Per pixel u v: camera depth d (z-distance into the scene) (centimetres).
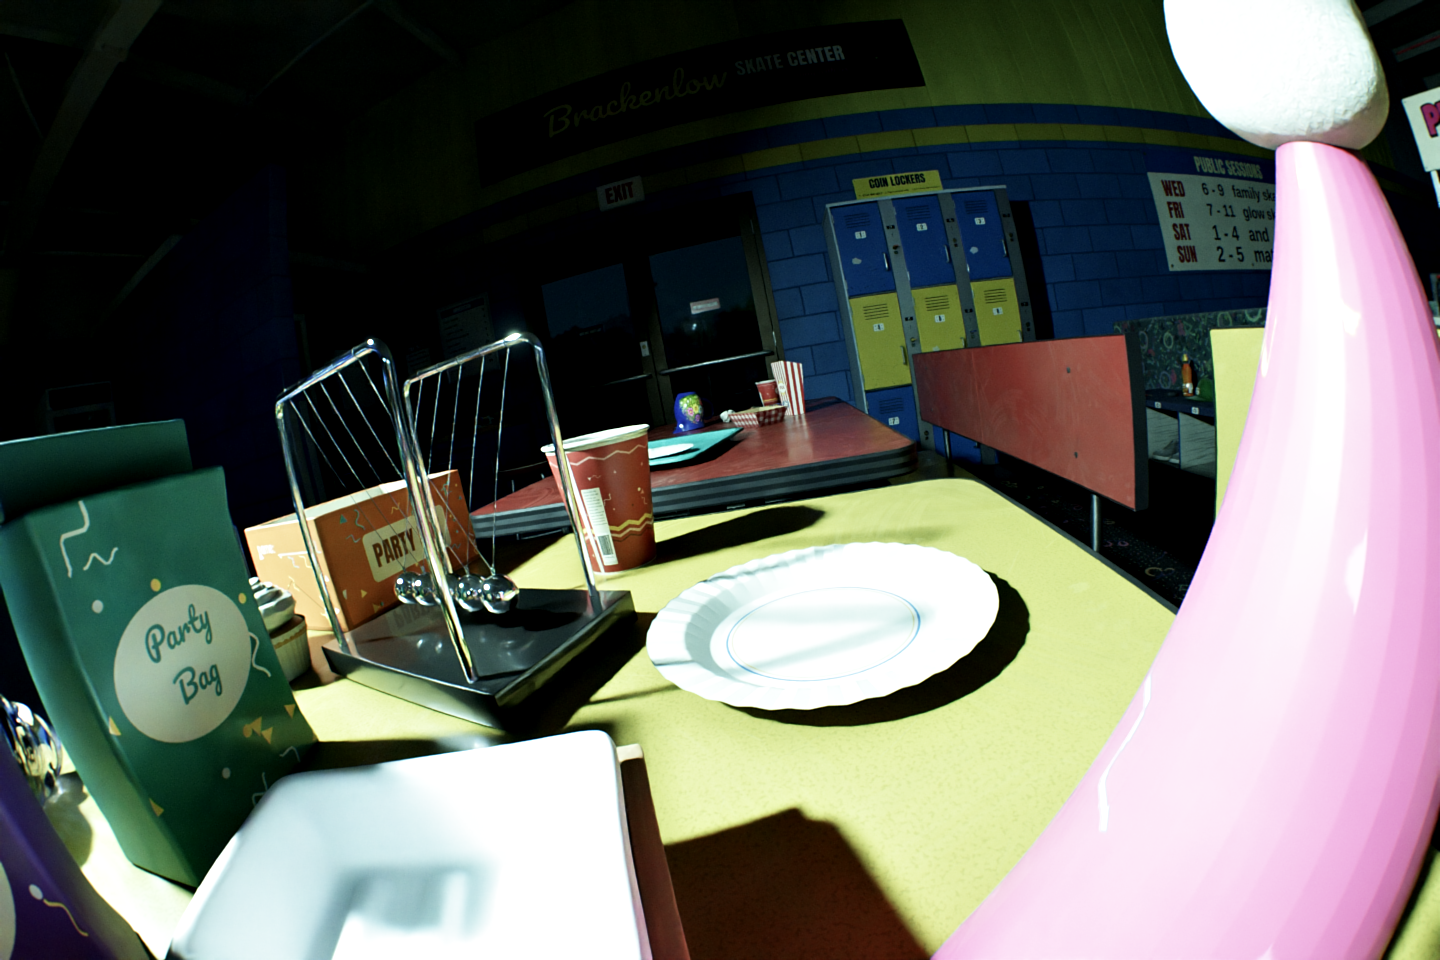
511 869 10.8
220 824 12.3
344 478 339.6
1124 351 64.5
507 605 27.3
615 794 10.6
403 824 11.4
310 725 20.6
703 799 16.1
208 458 207.2
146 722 10.7
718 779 17.0
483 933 8.9
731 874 12.6
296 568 37.0
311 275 314.8
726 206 336.9
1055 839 5.4
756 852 13.3
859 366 303.2
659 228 351.1
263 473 200.5
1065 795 11.9
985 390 131.7
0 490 6.8
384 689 25.8
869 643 24.2
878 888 11.0
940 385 175.7
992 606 22.1
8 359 140.7
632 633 30.7
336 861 10.5
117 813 8.7
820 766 16.7
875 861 12.0
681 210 342.9
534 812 12.1
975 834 11.8
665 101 326.8
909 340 296.1
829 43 301.6
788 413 162.4
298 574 37.0
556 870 11.1
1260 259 271.6
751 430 136.2
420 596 29.8
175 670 13.0
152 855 9.1
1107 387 71.5
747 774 17.0
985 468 305.6
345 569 37.4
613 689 24.5
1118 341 65.6
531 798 12.2
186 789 11.4
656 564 43.0
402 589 30.7
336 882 9.8
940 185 314.2
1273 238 263.7
